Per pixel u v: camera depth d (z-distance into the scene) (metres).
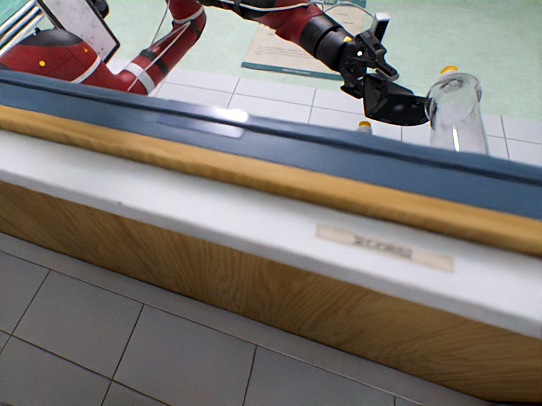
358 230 0.237
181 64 1.394
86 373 0.768
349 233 0.236
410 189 0.235
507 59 1.223
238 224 0.249
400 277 0.216
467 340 0.387
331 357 0.667
